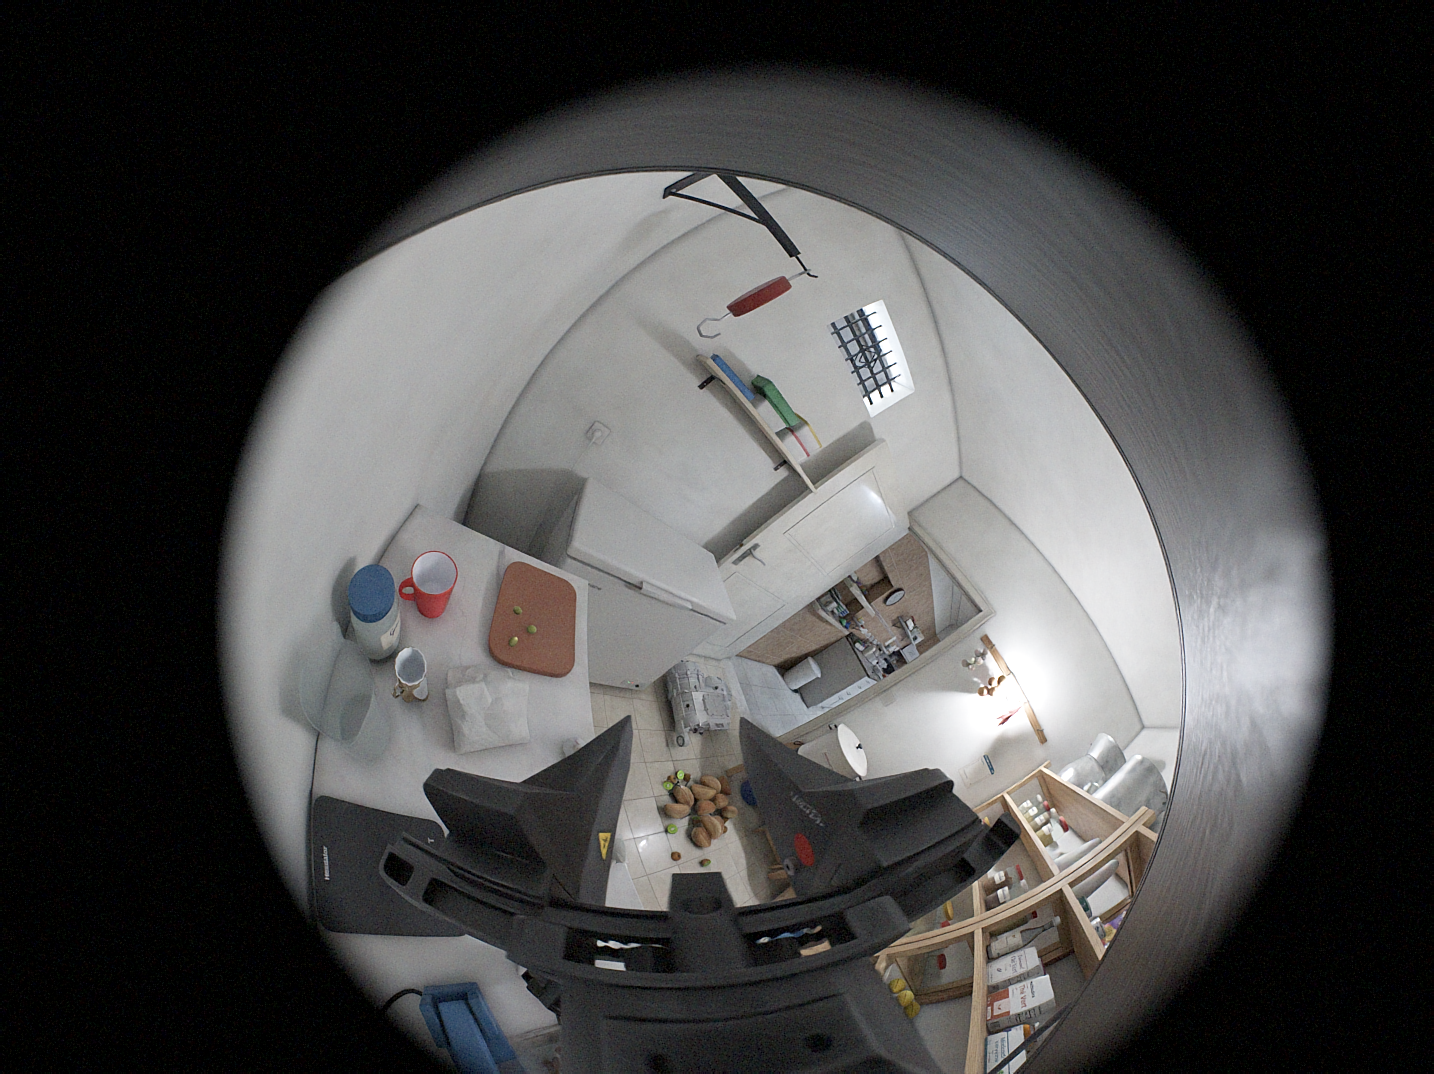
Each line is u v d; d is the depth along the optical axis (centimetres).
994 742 134.8
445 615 29.2
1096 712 97.4
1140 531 49.0
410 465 16.3
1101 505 68.3
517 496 90.6
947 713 157.5
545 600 52.0
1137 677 74.0
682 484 129.0
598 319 51.7
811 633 318.9
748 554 165.6
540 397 64.8
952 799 5.2
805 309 73.8
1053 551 129.1
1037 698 126.6
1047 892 27.9
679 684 173.3
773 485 149.9
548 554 93.4
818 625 309.4
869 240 42.5
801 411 117.7
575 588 64.3
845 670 350.1
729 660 278.3
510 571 45.9
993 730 137.7
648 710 162.7
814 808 6.1
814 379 104.8
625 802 111.4
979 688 141.7
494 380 30.6
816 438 114.5
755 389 101.9
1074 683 113.1
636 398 86.2
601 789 6.6
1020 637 143.2
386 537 16.6
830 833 5.5
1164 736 43.2
